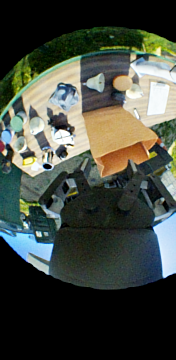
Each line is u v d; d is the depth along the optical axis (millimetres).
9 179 539
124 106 545
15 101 214
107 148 304
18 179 701
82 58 206
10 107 213
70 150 685
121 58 262
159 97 532
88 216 61
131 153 476
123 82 355
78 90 372
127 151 488
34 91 254
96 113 471
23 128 371
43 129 458
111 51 181
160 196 80
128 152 484
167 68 180
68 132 500
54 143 575
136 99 521
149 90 473
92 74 321
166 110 664
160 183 94
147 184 109
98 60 255
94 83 314
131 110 586
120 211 61
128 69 331
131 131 348
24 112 301
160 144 2486
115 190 89
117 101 502
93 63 265
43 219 3152
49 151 566
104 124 384
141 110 607
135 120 391
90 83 320
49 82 263
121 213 61
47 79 243
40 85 248
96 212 64
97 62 265
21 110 283
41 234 2425
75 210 64
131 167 128
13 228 2660
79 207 68
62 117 461
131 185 87
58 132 461
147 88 461
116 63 289
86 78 330
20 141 402
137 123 376
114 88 425
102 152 298
